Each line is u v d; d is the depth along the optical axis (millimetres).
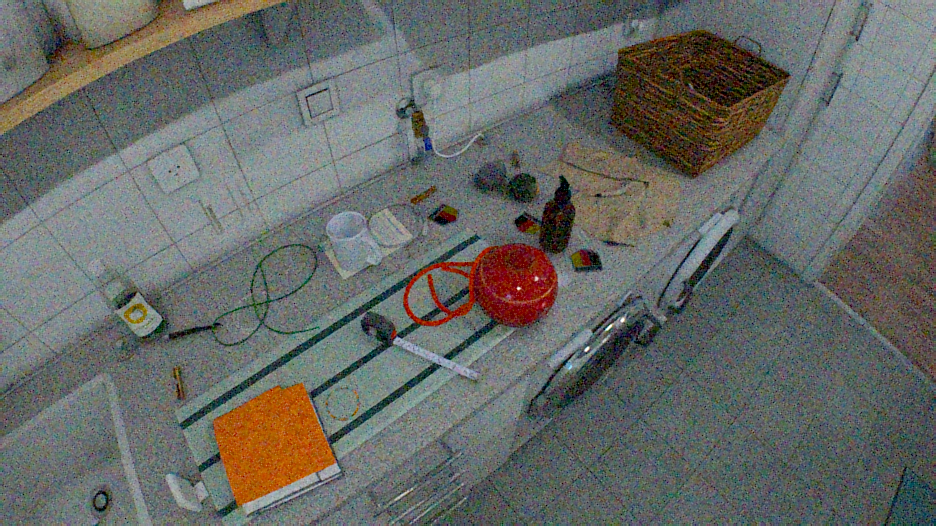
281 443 620
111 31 394
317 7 710
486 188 1026
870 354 1646
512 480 1419
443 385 721
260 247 929
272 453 608
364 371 734
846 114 1418
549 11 1076
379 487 716
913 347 1642
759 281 1965
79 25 375
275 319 805
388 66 895
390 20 824
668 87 982
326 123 888
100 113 560
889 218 2297
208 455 621
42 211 565
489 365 745
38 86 351
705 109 921
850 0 942
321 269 887
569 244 926
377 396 704
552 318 806
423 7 850
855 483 1266
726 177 1087
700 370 1669
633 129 1171
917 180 2627
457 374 734
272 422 642
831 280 1957
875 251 2094
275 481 581
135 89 582
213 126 724
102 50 392
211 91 680
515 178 996
